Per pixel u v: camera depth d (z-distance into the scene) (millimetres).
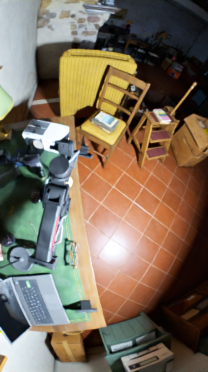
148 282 1346
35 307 453
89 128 1228
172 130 1502
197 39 3240
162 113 1303
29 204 632
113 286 1259
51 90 1916
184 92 3129
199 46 3510
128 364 399
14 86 986
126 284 1293
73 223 659
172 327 918
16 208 608
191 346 521
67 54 774
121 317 1138
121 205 1562
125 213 1544
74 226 656
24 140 727
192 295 1226
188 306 1067
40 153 668
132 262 1388
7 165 658
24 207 621
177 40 3837
